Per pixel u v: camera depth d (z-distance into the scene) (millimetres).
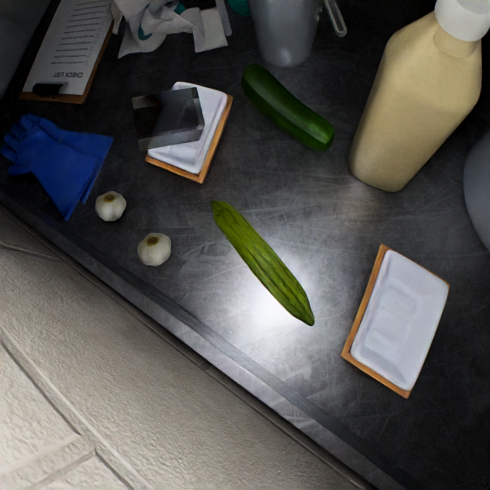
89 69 562
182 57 456
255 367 315
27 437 98
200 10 418
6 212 485
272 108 334
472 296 203
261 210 370
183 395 202
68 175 541
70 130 574
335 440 222
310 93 338
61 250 445
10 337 153
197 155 405
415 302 233
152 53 489
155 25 440
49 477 87
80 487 89
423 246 245
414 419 229
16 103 688
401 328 239
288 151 354
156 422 152
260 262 332
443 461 198
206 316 398
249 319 365
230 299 382
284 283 317
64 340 185
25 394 119
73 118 574
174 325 331
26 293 221
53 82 610
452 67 110
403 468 226
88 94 560
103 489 93
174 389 204
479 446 174
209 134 371
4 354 136
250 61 390
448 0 87
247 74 341
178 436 149
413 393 235
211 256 403
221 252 396
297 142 347
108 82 537
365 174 275
